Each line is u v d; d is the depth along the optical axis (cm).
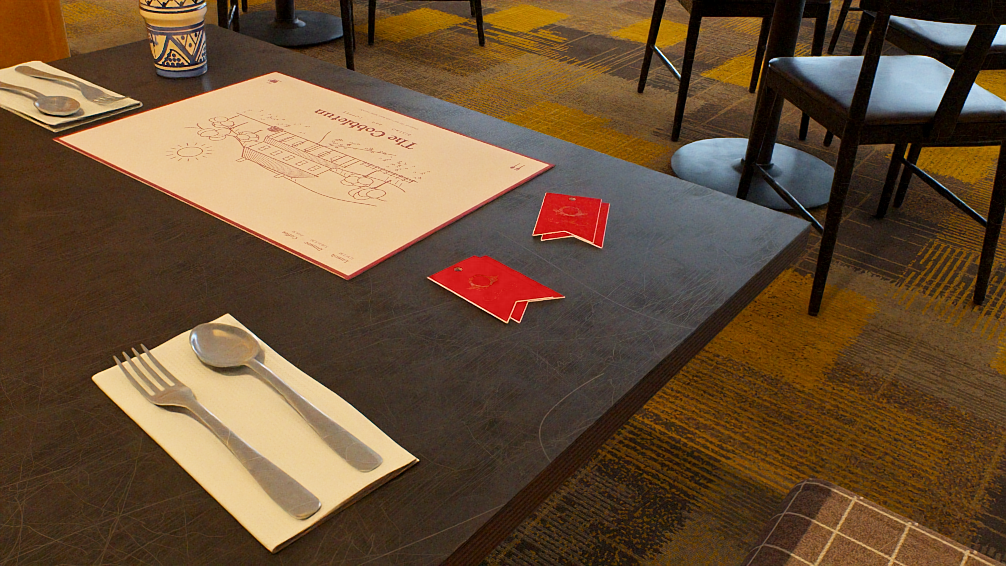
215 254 75.7
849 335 203.0
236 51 120.4
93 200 82.8
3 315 66.8
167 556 48.7
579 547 147.0
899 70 216.6
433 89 324.8
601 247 79.5
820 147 295.4
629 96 328.0
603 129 300.0
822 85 205.3
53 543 49.1
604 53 369.8
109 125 97.3
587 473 161.7
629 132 298.8
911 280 225.0
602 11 424.1
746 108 323.0
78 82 103.8
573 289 73.6
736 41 392.8
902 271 228.6
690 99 328.3
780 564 89.3
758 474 163.5
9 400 58.8
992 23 177.0
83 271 72.5
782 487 160.9
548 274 75.4
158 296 69.9
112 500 51.9
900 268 229.9
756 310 210.0
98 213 80.8
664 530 151.0
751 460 166.5
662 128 303.2
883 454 169.6
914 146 250.6
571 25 402.0
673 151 287.0
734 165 271.8
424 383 62.3
